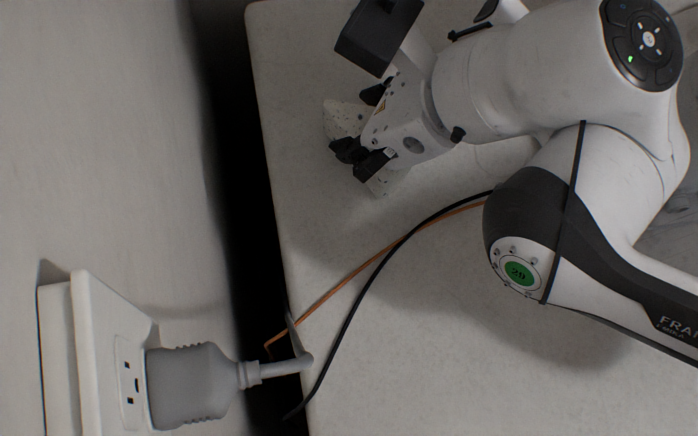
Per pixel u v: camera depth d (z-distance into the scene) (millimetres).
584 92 505
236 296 1002
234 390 313
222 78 1205
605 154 528
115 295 281
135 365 290
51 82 306
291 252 815
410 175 842
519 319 803
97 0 421
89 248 323
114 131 410
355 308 794
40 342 246
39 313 246
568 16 504
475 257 819
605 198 512
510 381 785
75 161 323
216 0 1001
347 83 870
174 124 660
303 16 891
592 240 495
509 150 854
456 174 844
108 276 347
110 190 379
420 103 650
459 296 807
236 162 1485
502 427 772
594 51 486
